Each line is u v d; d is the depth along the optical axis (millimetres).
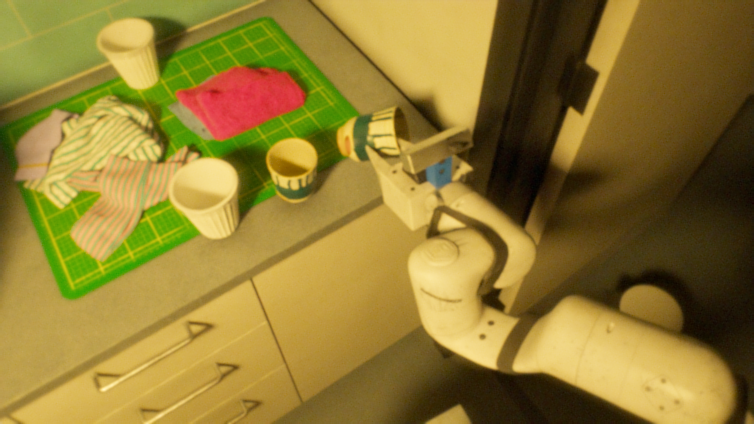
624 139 1149
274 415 1555
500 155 987
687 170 1776
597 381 531
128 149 1011
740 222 2064
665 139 1349
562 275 1691
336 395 1732
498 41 824
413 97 1154
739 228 2050
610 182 1308
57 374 837
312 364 1452
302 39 1250
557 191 1128
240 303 1035
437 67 1022
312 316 1251
